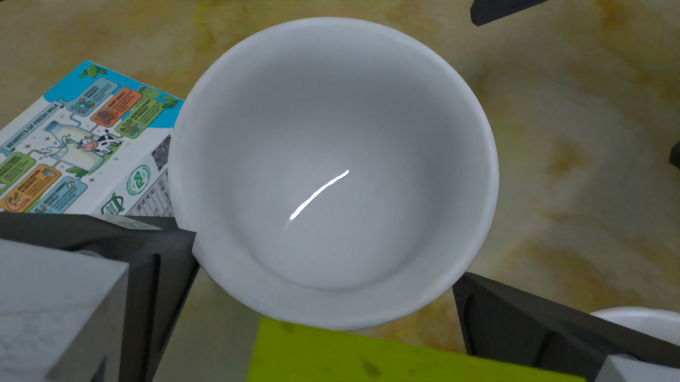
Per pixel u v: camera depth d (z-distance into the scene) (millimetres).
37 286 57
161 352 97
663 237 265
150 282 80
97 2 363
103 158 209
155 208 233
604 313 148
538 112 313
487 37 352
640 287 249
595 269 254
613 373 68
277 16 359
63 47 335
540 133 304
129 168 207
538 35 355
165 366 222
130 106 226
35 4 360
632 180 286
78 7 359
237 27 352
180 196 109
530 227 267
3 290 55
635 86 328
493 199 114
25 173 204
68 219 91
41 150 211
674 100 322
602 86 328
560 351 82
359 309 106
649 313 149
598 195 279
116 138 216
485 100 318
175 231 102
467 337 119
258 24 354
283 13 361
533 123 308
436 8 369
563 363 81
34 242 70
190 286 114
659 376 68
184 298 109
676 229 268
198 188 113
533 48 347
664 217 272
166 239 92
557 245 261
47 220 87
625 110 316
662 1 380
